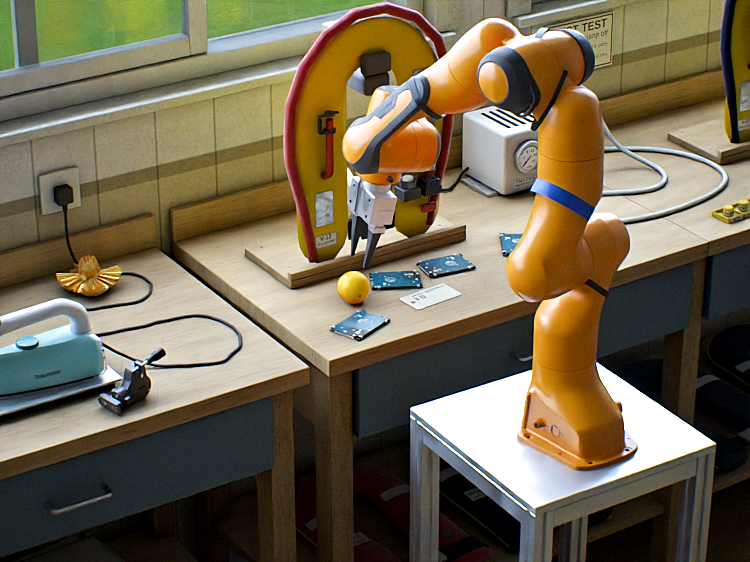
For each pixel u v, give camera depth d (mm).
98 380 3475
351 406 3685
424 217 4005
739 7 4295
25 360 3413
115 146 3913
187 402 3442
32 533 3362
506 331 3812
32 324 3422
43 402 3409
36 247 3870
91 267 3811
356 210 3715
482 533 4224
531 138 4205
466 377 3796
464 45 3328
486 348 3798
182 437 3469
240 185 4111
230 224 4107
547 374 3377
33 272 3886
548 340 3352
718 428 4613
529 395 3406
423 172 3939
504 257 3965
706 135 4503
